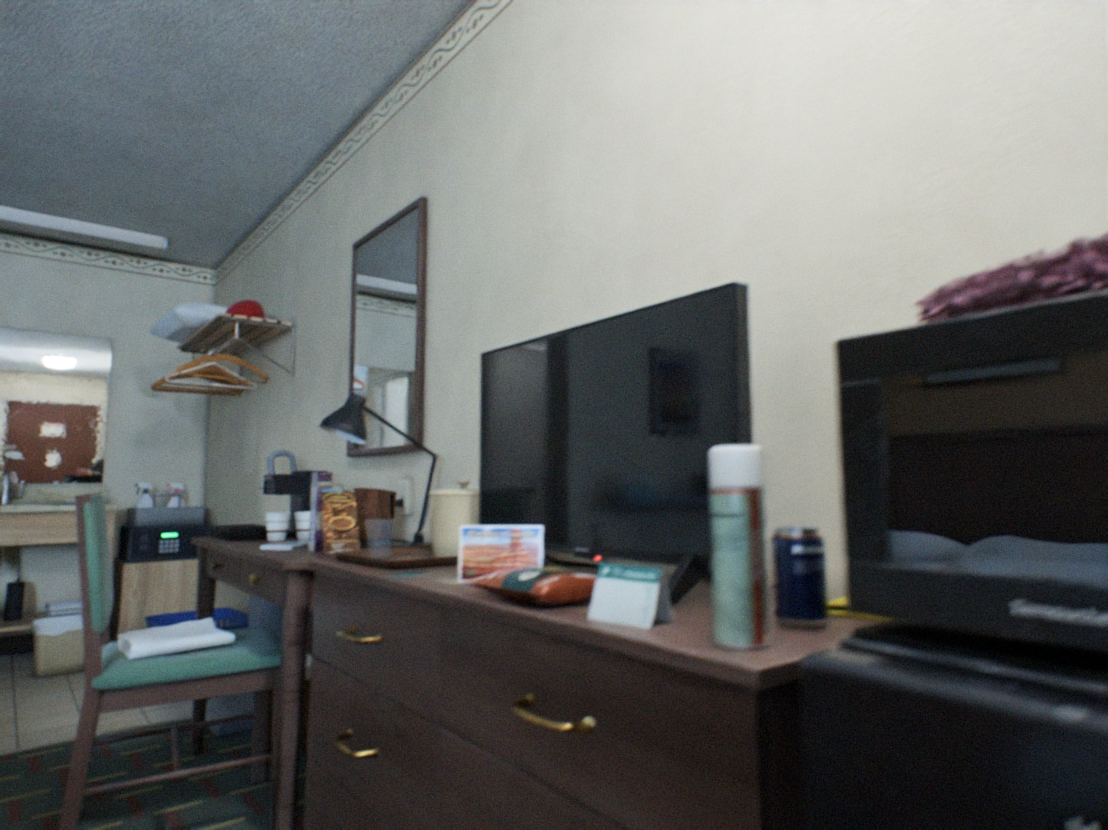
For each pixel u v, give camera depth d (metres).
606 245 1.635
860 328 1.129
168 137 3.095
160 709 3.035
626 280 1.573
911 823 0.520
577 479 1.320
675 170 1.475
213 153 3.239
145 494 4.398
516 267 1.929
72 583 4.278
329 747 1.554
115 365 4.503
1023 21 0.976
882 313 1.102
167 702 1.848
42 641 3.577
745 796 0.703
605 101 1.672
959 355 0.583
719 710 0.734
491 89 2.095
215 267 4.911
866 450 0.640
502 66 2.054
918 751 0.519
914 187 1.076
